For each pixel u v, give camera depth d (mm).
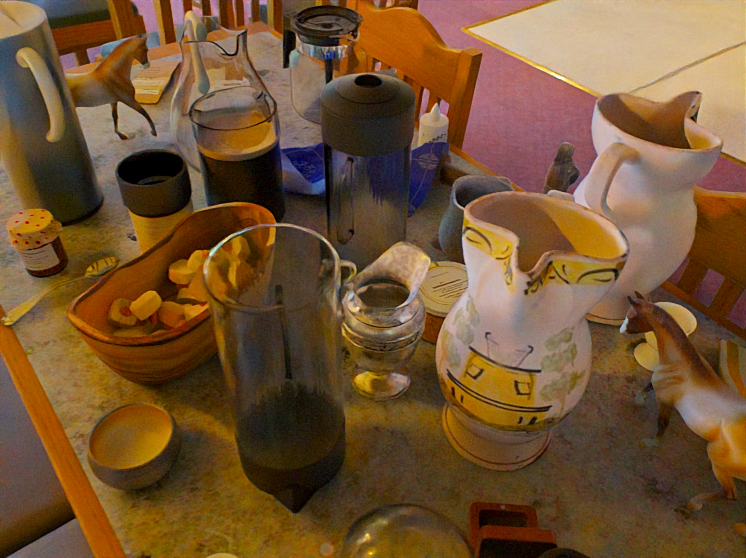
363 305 632
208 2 1728
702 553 598
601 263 505
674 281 1970
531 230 588
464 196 869
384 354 650
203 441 673
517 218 584
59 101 774
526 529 532
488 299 535
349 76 722
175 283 793
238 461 657
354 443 674
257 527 608
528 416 566
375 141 690
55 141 835
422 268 638
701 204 855
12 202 961
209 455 662
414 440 678
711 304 889
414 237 918
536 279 490
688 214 700
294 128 1127
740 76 2955
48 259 828
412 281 644
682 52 3132
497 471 653
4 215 939
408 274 652
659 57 3091
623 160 632
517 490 639
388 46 1280
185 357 688
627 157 634
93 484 637
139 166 838
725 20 3413
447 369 590
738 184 2343
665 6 3546
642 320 618
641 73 2969
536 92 2829
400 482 643
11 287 833
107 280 719
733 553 599
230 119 879
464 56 1132
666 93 2834
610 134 659
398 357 658
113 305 715
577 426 694
